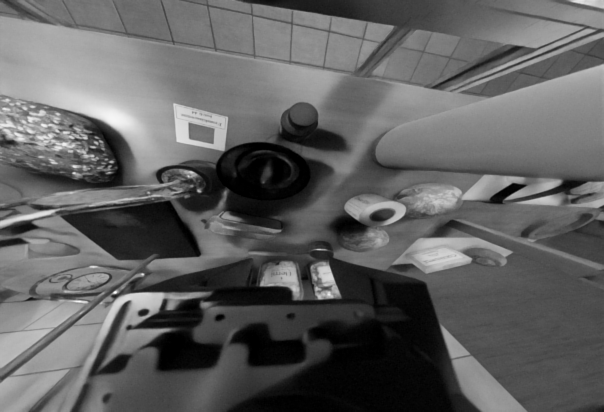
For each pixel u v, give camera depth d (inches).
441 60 28.54
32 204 2.51
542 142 2.64
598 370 10.38
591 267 7.58
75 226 8.16
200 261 12.47
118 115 5.57
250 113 6.03
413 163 5.62
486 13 5.68
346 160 7.94
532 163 2.95
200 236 10.46
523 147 2.87
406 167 6.36
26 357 5.05
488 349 11.23
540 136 2.63
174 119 5.86
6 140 4.61
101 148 5.75
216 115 5.91
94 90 5.06
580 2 5.25
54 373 8.63
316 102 6.06
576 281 19.19
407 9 5.58
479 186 11.98
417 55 27.63
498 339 11.95
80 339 10.24
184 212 8.91
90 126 5.32
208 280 2.65
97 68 4.75
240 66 5.11
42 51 4.40
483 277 18.92
